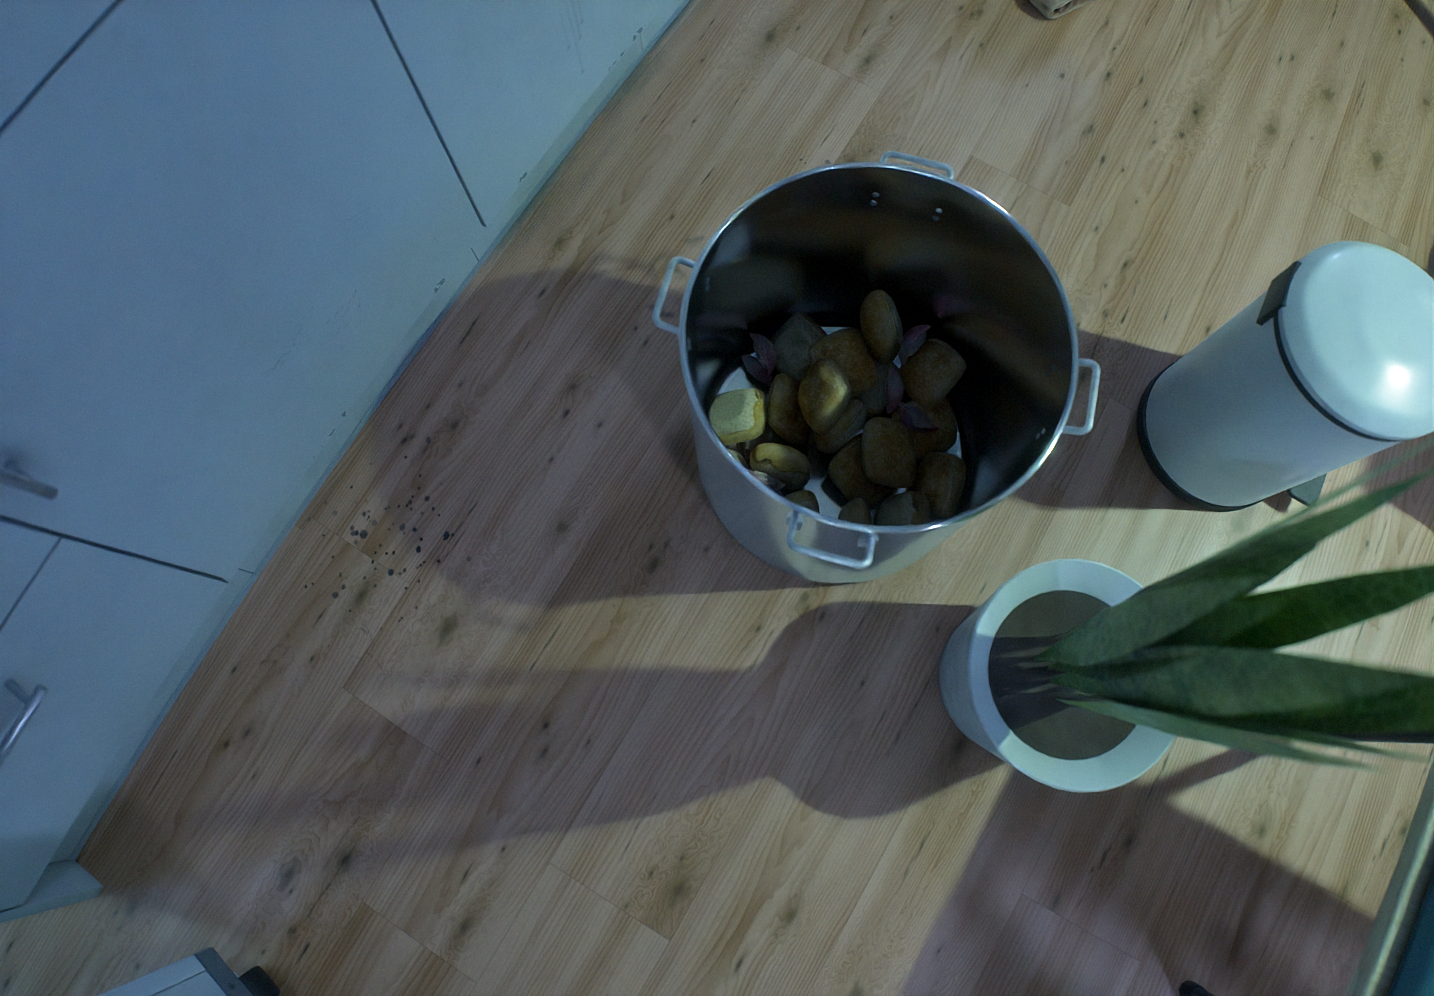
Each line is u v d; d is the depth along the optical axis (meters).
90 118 0.541
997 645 0.910
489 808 1.057
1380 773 1.071
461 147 0.966
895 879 1.038
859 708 1.095
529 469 1.179
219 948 1.001
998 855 1.046
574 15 1.026
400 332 1.054
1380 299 0.834
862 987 1.002
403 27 0.777
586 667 1.107
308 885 1.026
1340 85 1.387
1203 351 1.049
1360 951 1.008
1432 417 0.818
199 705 1.085
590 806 1.059
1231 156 1.337
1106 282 1.268
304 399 0.942
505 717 1.088
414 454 1.184
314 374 0.936
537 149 1.121
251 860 1.033
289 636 1.113
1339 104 1.375
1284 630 0.592
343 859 1.036
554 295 1.253
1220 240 1.292
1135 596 0.686
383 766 1.069
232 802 1.052
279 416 0.916
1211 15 1.422
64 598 0.740
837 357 1.099
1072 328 0.826
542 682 1.101
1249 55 1.399
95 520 0.733
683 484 1.175
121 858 1.028
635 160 1.319
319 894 1.023
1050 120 1.349
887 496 1.170
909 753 1.080
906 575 1.143
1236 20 1.421
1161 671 0.605
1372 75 1.396
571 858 1.041
